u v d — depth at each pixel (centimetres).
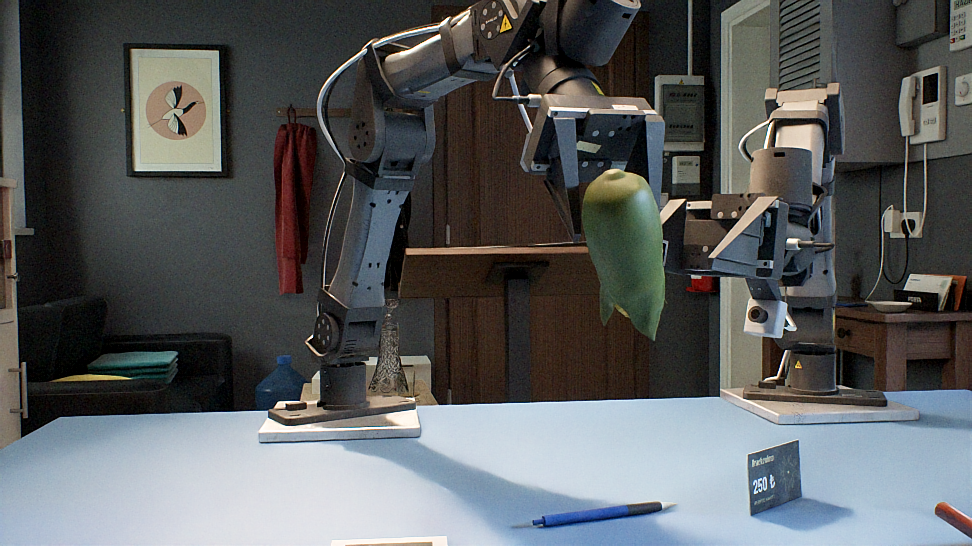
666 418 117.7
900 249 283.5
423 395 332.1
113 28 394.3
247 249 406.6
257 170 405.8
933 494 82.1
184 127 399.6
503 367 426.3
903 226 275.7
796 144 102.3
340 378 112.7
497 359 425.7
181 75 398.5
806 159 87.6
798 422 113.0
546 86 78.0
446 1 414.8
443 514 77.4
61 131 393.0
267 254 408.0
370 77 99.5
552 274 196.1
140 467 94.5
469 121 418.8
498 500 81.4
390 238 108.4
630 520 75.3
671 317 437.1
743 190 412.4
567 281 202.8
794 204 86.8
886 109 275.0
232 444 104.8
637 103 75.5
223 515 77.6
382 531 73.0
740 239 76.9
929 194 268.7
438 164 415.9
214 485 87.2
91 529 74.1
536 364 428.6
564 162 70.9
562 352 430.2
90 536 72.4
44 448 103.6
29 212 373.7
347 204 412.2
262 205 406.8
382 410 115.0
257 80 404.1
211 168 402.0
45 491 85.6
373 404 116.5
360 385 114.2
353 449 101.8
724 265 75.4
